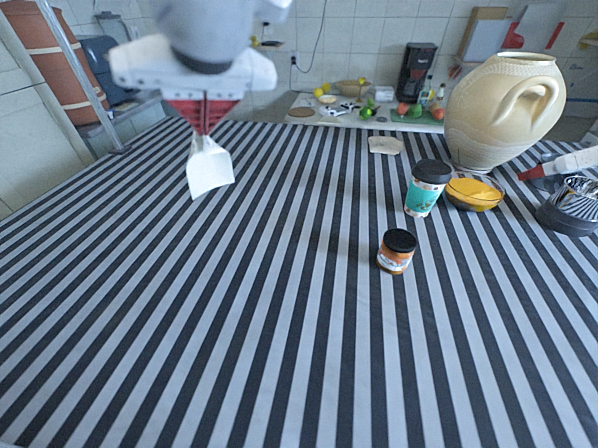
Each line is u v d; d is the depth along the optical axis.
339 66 1.885
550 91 0.572
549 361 0.403
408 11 1.611
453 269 0.537
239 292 0.502
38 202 0.729
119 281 0.525
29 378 0.393
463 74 1.778
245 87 0.264
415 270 0.537
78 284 0.520
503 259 0.556
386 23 1.671
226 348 0.423
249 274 0.534
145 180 0.808
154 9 0.174
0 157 0.889
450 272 0.532
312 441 0.334
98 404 0.367
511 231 0.620
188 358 0.412
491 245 0.586
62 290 0.510
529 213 0.668
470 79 0.696
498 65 0.648
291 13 1.728
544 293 0.493
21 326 0.455
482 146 0.711
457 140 0.756
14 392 0.380
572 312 0.463
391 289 0.503
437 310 0.469
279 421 0.350
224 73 0.229
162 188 0.774
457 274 0.528
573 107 1.747
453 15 1.585
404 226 0.637
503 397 0.368
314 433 0.340
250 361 0.408
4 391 0.381
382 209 0.688
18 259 0.572
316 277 0.526
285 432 0.342
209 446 0.332
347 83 1.890
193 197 0.399
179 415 0.357
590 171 0.818
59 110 1.046
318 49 1.838
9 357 0.417
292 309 0.474
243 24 0.183
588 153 0.395
